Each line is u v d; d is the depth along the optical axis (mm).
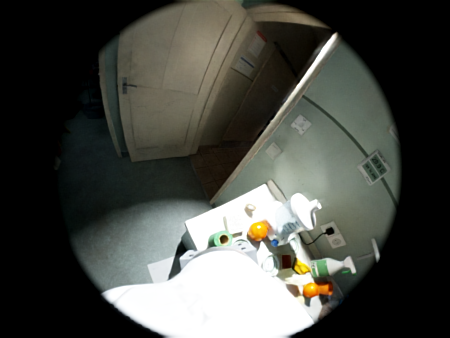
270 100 1720
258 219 438
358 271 213
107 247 525
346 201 325
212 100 1161
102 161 929
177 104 952
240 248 114
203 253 74
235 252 75
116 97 613
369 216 231
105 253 483
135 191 996
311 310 201
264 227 364
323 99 334
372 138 209
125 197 895
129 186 987
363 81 169
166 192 1188
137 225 809
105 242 538
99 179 806
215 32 512
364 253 217
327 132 362
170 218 1028
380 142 184
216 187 1583
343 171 331
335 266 267
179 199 1215
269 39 765
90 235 477
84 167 736
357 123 248
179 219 1068
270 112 2034
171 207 1109
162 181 1247
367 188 246
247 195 534
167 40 436
